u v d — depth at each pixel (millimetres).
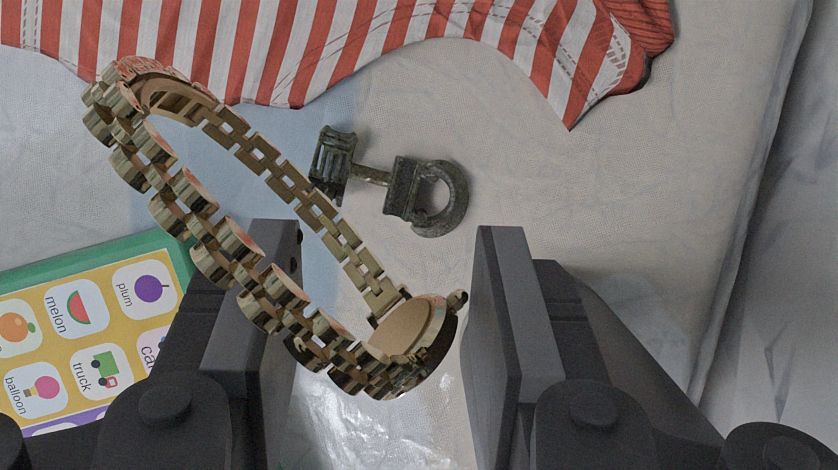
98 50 304
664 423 179
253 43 303
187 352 88
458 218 326
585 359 91
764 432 75
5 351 311
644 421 75
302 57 302
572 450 71
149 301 308
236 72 307
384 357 95
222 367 80
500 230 110
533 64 307
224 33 303
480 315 107
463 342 312
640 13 305
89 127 87
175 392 73
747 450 73
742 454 72
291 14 300
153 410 71
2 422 71
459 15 303
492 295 96
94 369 314
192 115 123
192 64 306
